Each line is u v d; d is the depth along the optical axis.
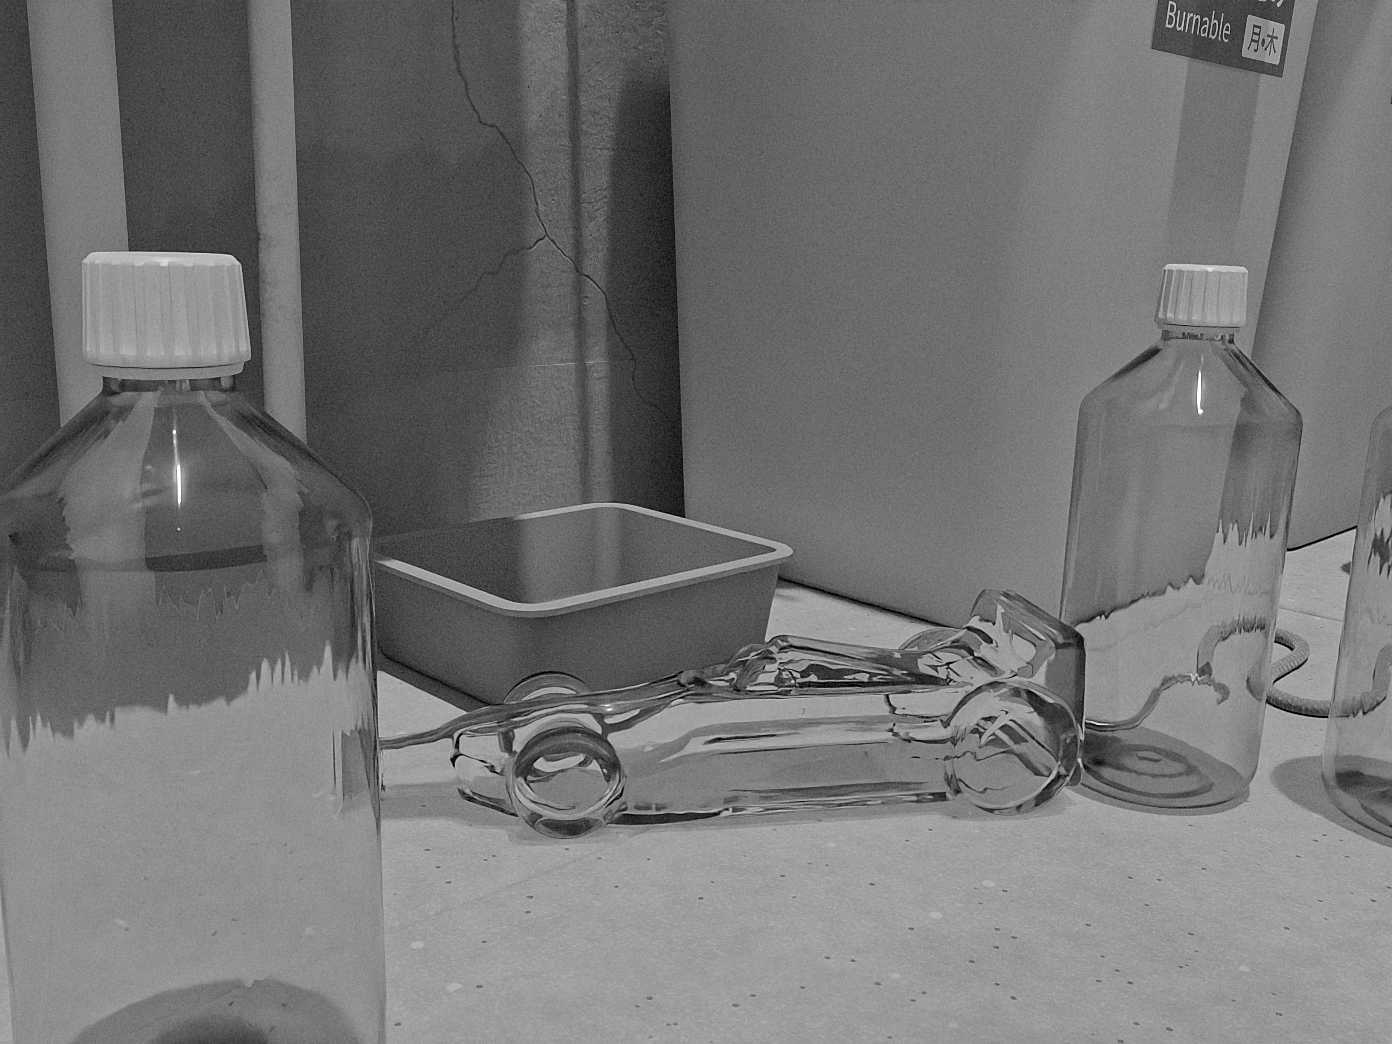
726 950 0.428
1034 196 0.691
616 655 0.637
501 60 0.847
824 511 0.833
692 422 0.909
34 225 0.672
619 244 0.943
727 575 0.668
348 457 0.821
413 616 0.660
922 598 0.788
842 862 0.490
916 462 0.773
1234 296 0.517
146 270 0.275
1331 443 1.003
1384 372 1.049
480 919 0.443
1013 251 0.702
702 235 0.869
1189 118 0.738
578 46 0.887
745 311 0.852
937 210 0.731
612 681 0.640
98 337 0.279
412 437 0.851
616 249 0.942
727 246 0.854
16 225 0.666
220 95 0.726
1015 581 0.750
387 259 0.816
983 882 0.478
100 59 0.616
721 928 0.442
